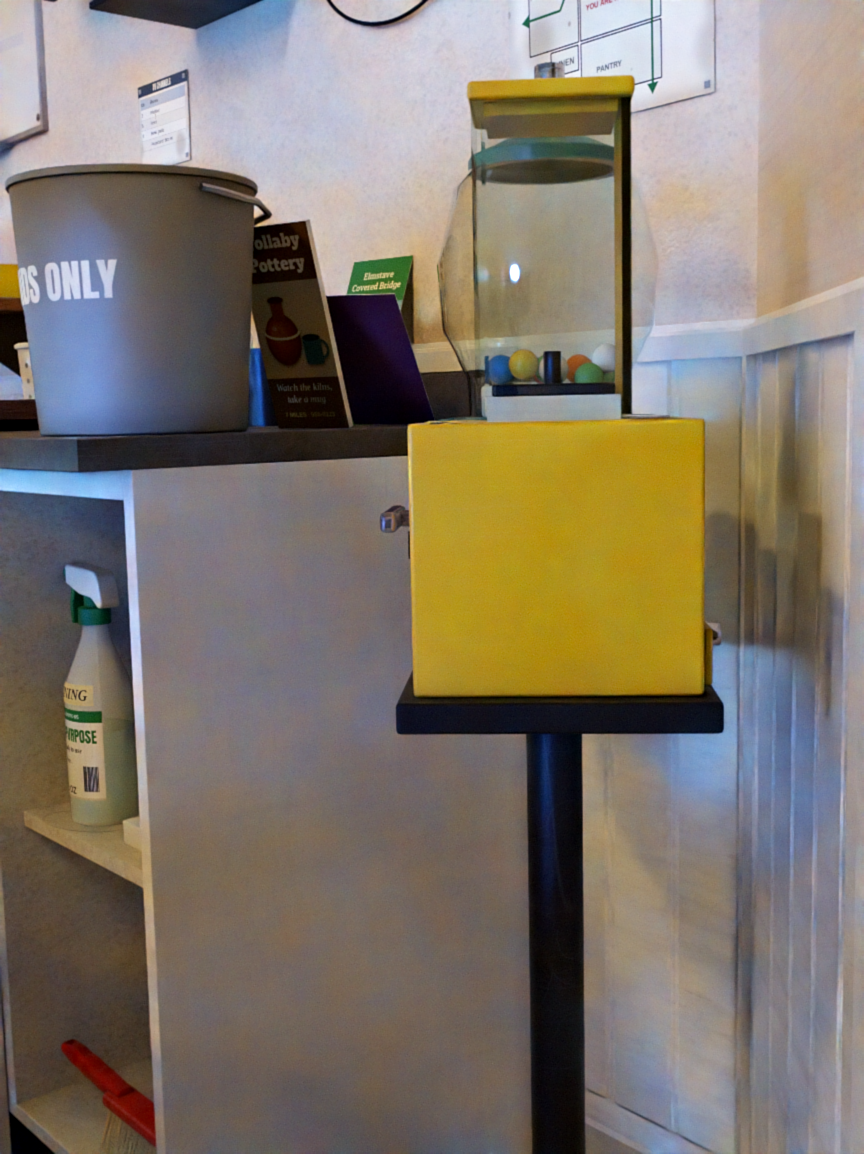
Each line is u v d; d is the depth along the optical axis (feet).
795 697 3.546
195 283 4.083
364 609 4.556
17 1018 5.102
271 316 4.705
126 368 4.049
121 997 5.389
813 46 3.285
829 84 3.114
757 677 4.140
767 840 3.992
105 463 3.888
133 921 5.397
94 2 6.021
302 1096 4.550
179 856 4.157
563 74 2.858
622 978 4.868
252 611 4.261
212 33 6.318
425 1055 4.910
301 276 4.562
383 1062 4.778
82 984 5.270
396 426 4.805
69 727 4.828
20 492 4.942
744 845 4.290
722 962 4.508
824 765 3.181
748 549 4.171
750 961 4.336
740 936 4.358
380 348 4.802
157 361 4.064
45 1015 5.177
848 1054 2.838
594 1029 5.003
